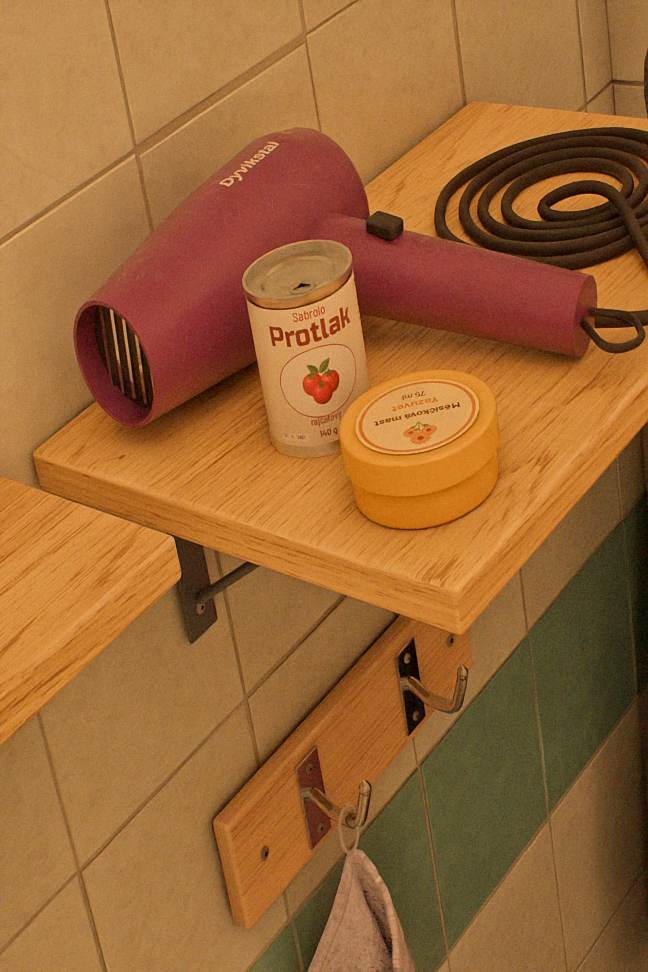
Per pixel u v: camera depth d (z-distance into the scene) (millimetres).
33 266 862
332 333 790
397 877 1216
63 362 888
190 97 934
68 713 931
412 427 752
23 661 727
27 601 764
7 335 856
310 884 1134
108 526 801
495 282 828
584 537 1359
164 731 995
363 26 1043
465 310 836
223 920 1066
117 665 955
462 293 834
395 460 731
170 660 990
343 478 792
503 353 855
